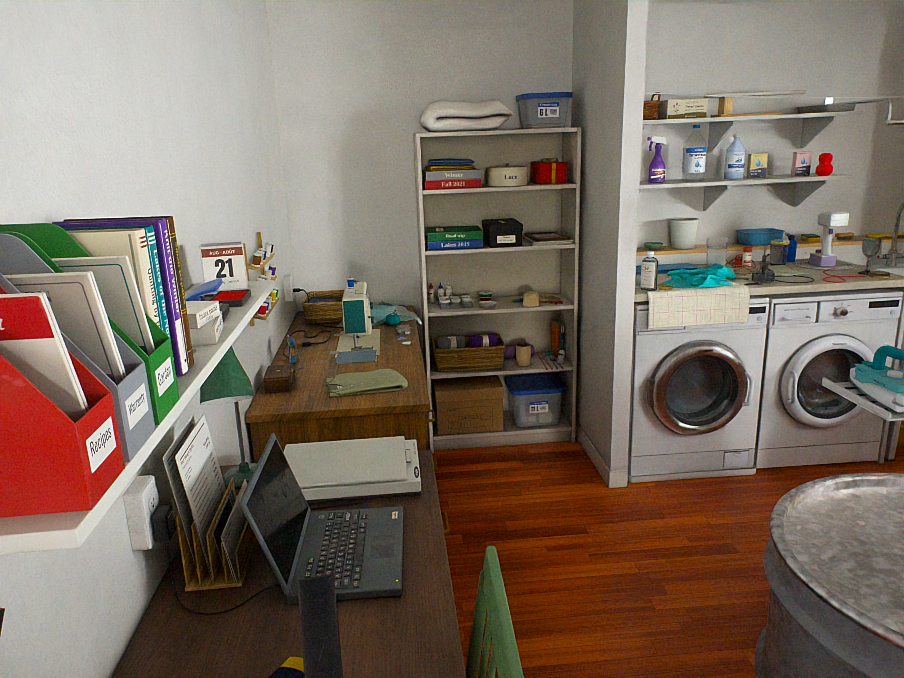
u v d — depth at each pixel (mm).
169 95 1688
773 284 3117
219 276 1671
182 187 1744
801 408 3219
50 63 1096
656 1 3425
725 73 3550
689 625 2326
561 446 3668
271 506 1396
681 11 3449
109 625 1189
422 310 3591
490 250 3378
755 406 3242
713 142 3564
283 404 2354
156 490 1341
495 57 3423
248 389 1591
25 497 672
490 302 3562
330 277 3641
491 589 1160
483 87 3455
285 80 3361
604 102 2998
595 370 3353
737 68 3549
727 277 3243
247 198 2543
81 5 1225
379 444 1893
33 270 801
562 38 3429
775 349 3172
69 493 676
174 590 1354
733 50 3523
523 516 3008
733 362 3118
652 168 3454
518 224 3368
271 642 1239
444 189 3285
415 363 2736
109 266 837
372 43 3353
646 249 3669
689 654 2200
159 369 894
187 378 1056
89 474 681
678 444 3259
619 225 2894
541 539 2834
